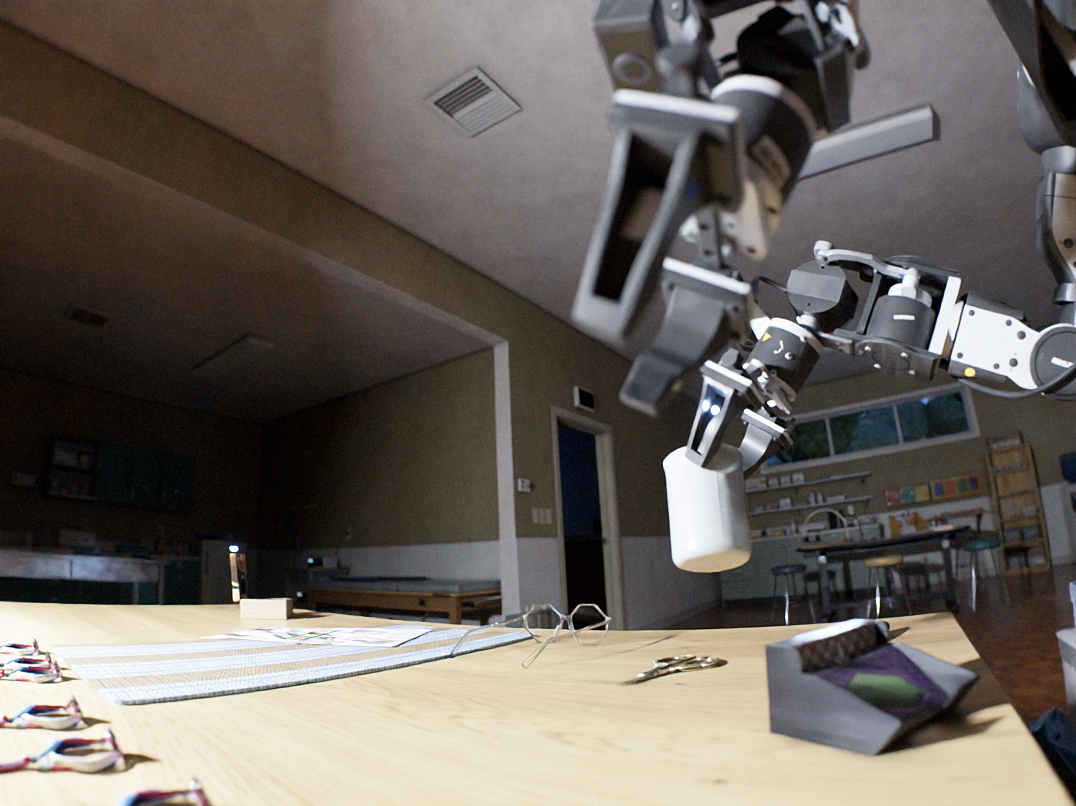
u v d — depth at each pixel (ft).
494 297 14.078
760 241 0.769
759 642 1.820
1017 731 0.637
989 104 7.798
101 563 9.204
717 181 0.595
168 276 10.459
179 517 18.565
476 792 0.740
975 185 10.157
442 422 16.319
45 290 10.127
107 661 1.416
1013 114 7.931
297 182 9.356
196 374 15.675
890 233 12.284
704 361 0.885
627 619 16.566
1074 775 3.256
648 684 1.396
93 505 15.883
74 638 1.794
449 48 7.154
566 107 8.497
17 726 0.749
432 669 1.739
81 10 5.221
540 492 14.071
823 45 0.696
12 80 5.096
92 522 15.728
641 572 18.003
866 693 0.815
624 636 2.304
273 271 10.847
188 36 6.142
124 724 0.898
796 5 6.420
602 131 9.093
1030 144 1.100
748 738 0.885
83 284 10.189
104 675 1.233
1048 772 0.489
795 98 0.716
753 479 24.967
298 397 19.316
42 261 9.050
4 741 0.664
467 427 15.713
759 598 22.917
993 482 19.487
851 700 0.754
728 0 0.780
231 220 8.226
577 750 0.919
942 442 21.114
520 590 12.520
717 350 0.915
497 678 1.586
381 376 17.708
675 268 0.875
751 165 0.671
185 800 0.615
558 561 14.065
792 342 1.485
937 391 21.644
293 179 9.285
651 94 0.828
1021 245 12.494
